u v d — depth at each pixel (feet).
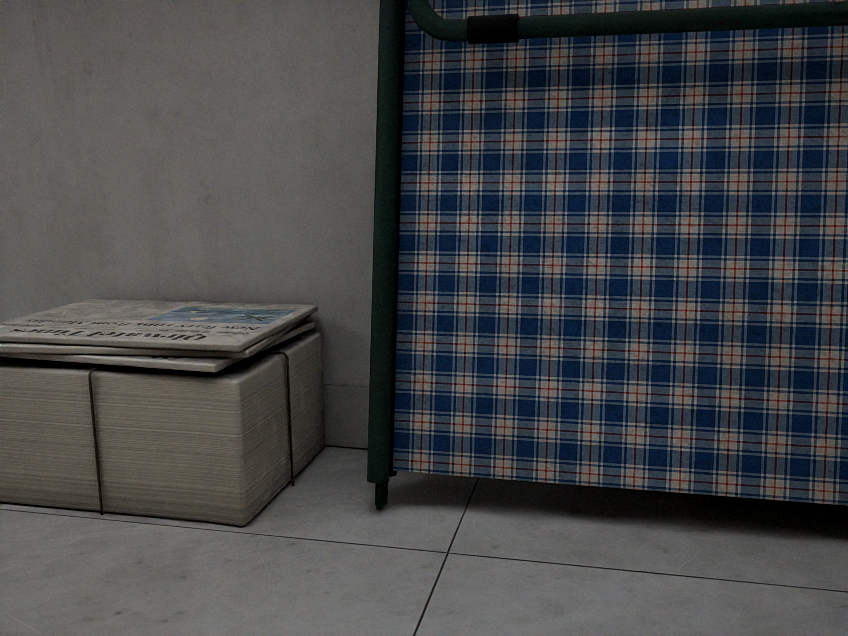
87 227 3.608
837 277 2.511
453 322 2.777
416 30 2.785
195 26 3.324
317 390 3.347
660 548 2.556
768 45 2.541
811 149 2.520
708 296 2.595
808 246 2.527
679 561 2.471
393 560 2.491
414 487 3.059
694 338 2.607
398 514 2.822
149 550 2.568
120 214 3.560
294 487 3.068
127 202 3.541
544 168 2.700
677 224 2.611
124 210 3.552
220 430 2.666
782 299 2.547
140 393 2.712
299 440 3.151
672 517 2.782
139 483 2.776
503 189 2.731
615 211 2.653
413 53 2.789
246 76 3.316
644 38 2.622
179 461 2.725
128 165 3.507
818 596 2.265
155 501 2.780
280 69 3.279
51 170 3.594
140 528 2.726
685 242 2.607
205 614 2.196
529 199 2.713
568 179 2.683
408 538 2.638
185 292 3.562
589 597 2.268
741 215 2.568
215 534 2.677
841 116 2.500
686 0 2.592
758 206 2.557
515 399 2.736
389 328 2.779
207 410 2.667
